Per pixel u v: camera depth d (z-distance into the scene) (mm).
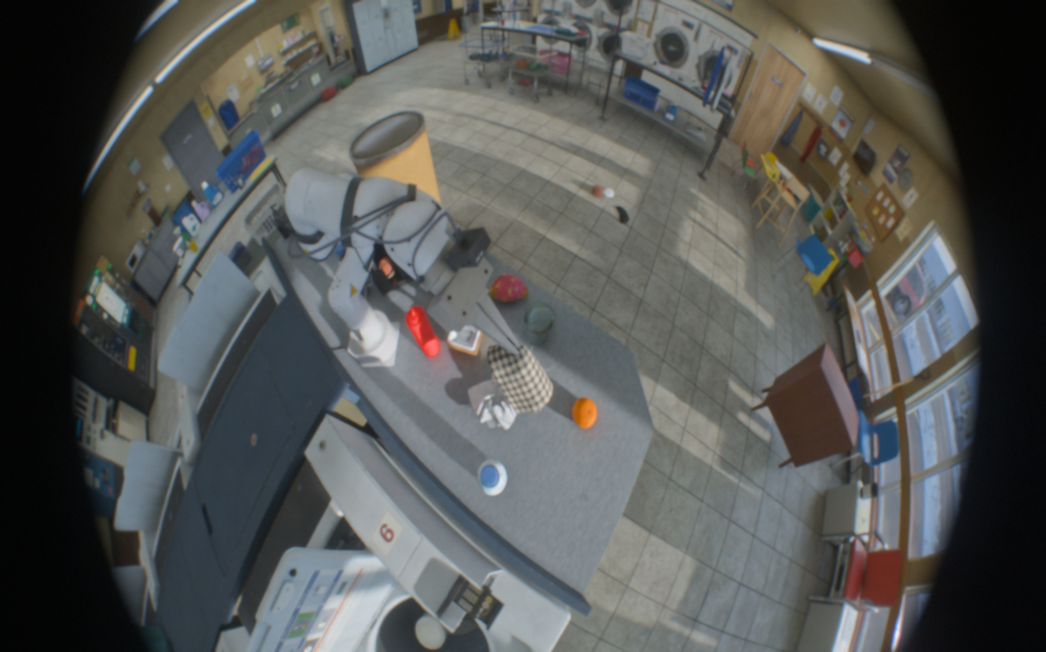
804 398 1120
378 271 759
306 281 873
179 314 1090
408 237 319
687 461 1494
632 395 739
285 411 463
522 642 470
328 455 432
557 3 3897
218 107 2554
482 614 393
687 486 1426
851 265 1913
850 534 763
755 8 1807
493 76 3652
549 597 533
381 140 1330
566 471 652
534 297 862
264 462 405
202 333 455
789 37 1678
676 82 2554
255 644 141
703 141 2990
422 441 666
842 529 876
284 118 3668
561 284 2018
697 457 1502
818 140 2343
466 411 707
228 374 494
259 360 507
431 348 731
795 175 3140
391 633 634
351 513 395
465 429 687
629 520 1359
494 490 481
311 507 403
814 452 1061
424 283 367
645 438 688
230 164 1209
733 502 1353
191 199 2210
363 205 308
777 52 2059
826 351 1008
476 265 316
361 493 413
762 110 2988
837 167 2255
